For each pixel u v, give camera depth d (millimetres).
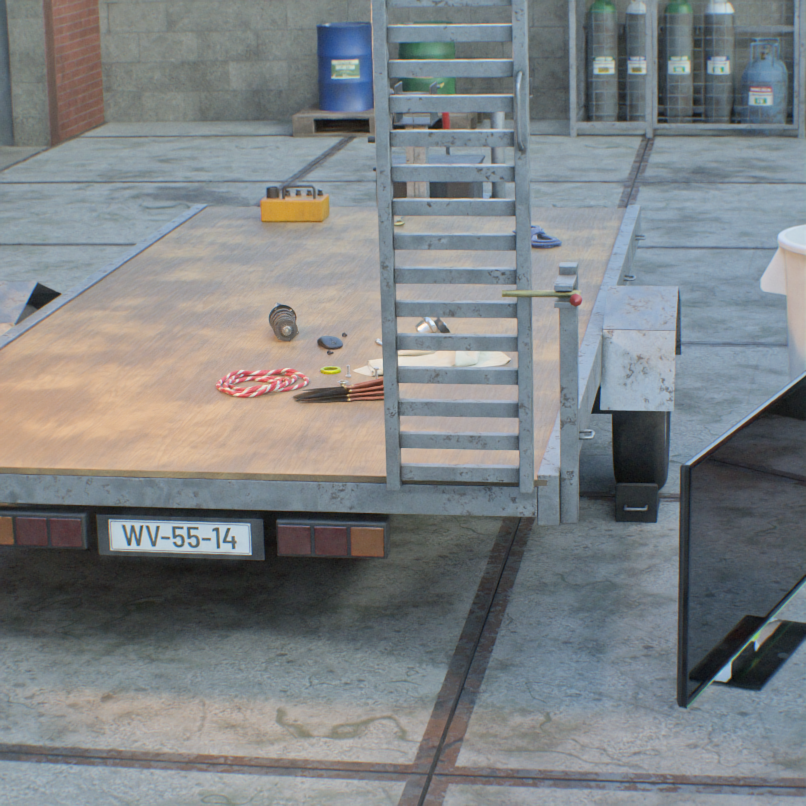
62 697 4949
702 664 4762
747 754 4543
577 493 4783
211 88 15258
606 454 6801
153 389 5640
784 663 5041
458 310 4656
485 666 5082
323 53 14418
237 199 11874
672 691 4898
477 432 4745
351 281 6958
